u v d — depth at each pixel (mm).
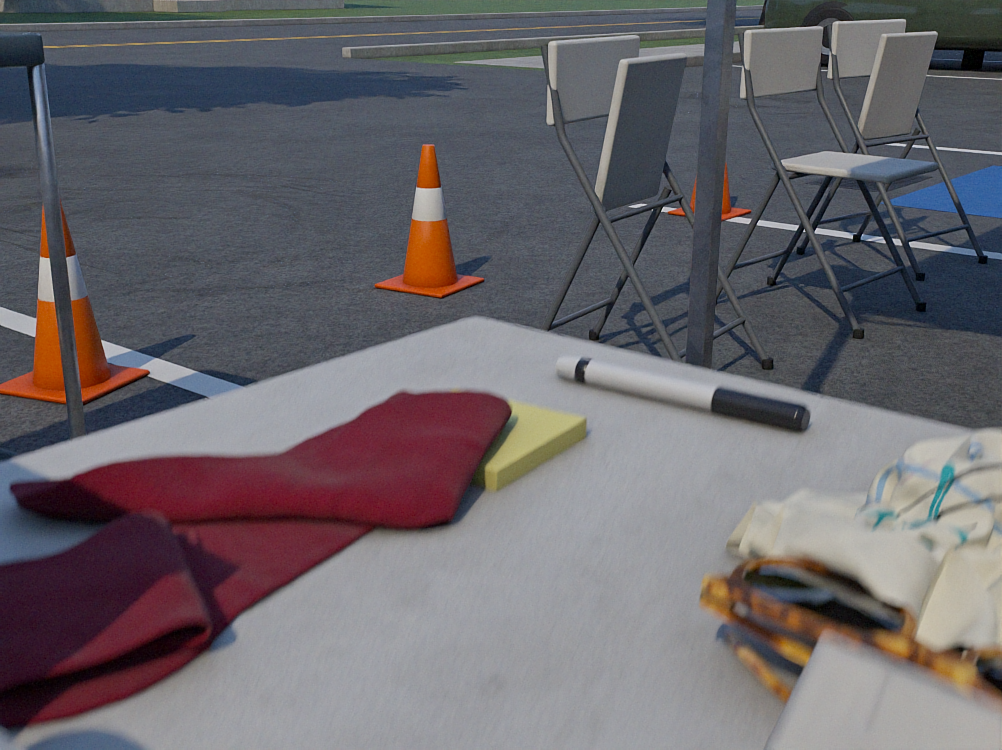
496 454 513
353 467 483
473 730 342
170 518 458
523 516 477
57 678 362
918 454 498
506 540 457
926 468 430
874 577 367
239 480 466
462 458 487
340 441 509
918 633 382
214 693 359
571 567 436
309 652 380
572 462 531
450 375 646
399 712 350
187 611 372
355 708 351
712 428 572
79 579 398
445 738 338
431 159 3726
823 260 3342
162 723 344
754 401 574
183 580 391
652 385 604
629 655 380
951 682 328
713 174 1668
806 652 347
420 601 412
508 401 545
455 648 383
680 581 427
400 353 684
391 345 699
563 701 355
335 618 401
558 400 609
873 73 4002
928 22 12833
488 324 742
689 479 514
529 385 631
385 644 385
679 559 443
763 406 571
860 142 4034
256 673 369
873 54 4187
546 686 363
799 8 13686
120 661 369
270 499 458
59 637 364
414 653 380
